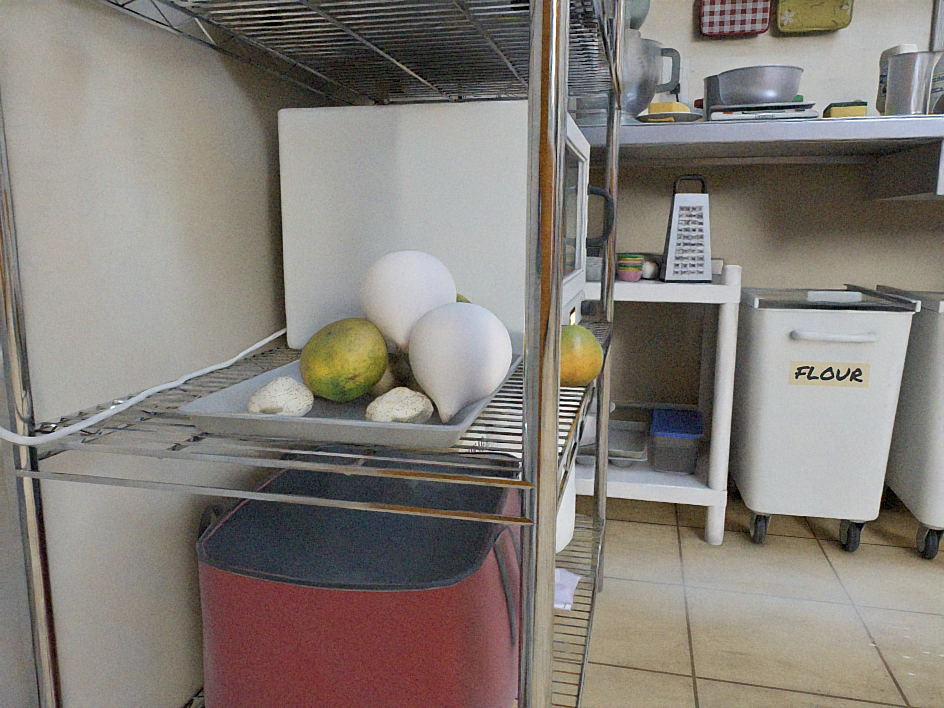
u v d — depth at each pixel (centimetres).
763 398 151.6
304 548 95.3
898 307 151.1
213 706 68.1
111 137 72.7
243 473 99.9
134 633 79.4
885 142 140.4
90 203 70.3
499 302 87.5
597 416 136.3
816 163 185.5
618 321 213.4
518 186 84.7
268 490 81.3
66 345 68.2
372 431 55.5
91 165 70.3
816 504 153.8
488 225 86.3
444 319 60.1
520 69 118.3
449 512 50.6
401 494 97.2
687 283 157.2
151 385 80.3
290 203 91.5
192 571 89.3
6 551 62.7
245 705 66.4
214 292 91.2
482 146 84.9
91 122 70.0
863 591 142.9
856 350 145.9
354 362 62.0
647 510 183.1
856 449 149.8
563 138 45.3
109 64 72.0
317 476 95.2
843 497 152.4
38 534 60.4
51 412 66.8
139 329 77.9
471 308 61.1
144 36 76.8
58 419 64.4
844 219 195.3
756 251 201.6
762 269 202.0
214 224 90.6
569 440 58.6
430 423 62.4
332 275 91.8
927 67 133.3
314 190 90.5
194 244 86.8
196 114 86.1
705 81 174.5
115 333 74.4
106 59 71.6
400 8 85.6
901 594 141.8
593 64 105.6
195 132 86.0
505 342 61.2
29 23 62.7
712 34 191.1
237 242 95.9
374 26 85.7
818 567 152.9
